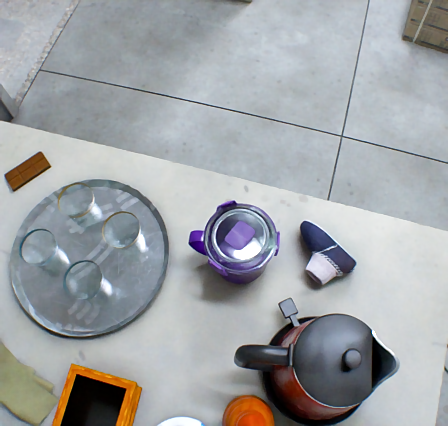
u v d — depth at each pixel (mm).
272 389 763
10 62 2151
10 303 843
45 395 773
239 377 787
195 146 1941
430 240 873
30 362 801
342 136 1953
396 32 2168
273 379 726
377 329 812
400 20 2199
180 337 815
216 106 2019
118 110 2021
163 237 882
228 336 814
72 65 2128
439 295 832
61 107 2037
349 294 837
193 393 778
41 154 954
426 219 1795
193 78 2078
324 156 1911
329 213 899
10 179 934
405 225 886
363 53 2118
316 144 1933
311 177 1875
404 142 1930
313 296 838
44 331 822
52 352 808
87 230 893
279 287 846
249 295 841
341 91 2035
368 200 1831
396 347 799
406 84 2047
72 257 872
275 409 765
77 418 729
